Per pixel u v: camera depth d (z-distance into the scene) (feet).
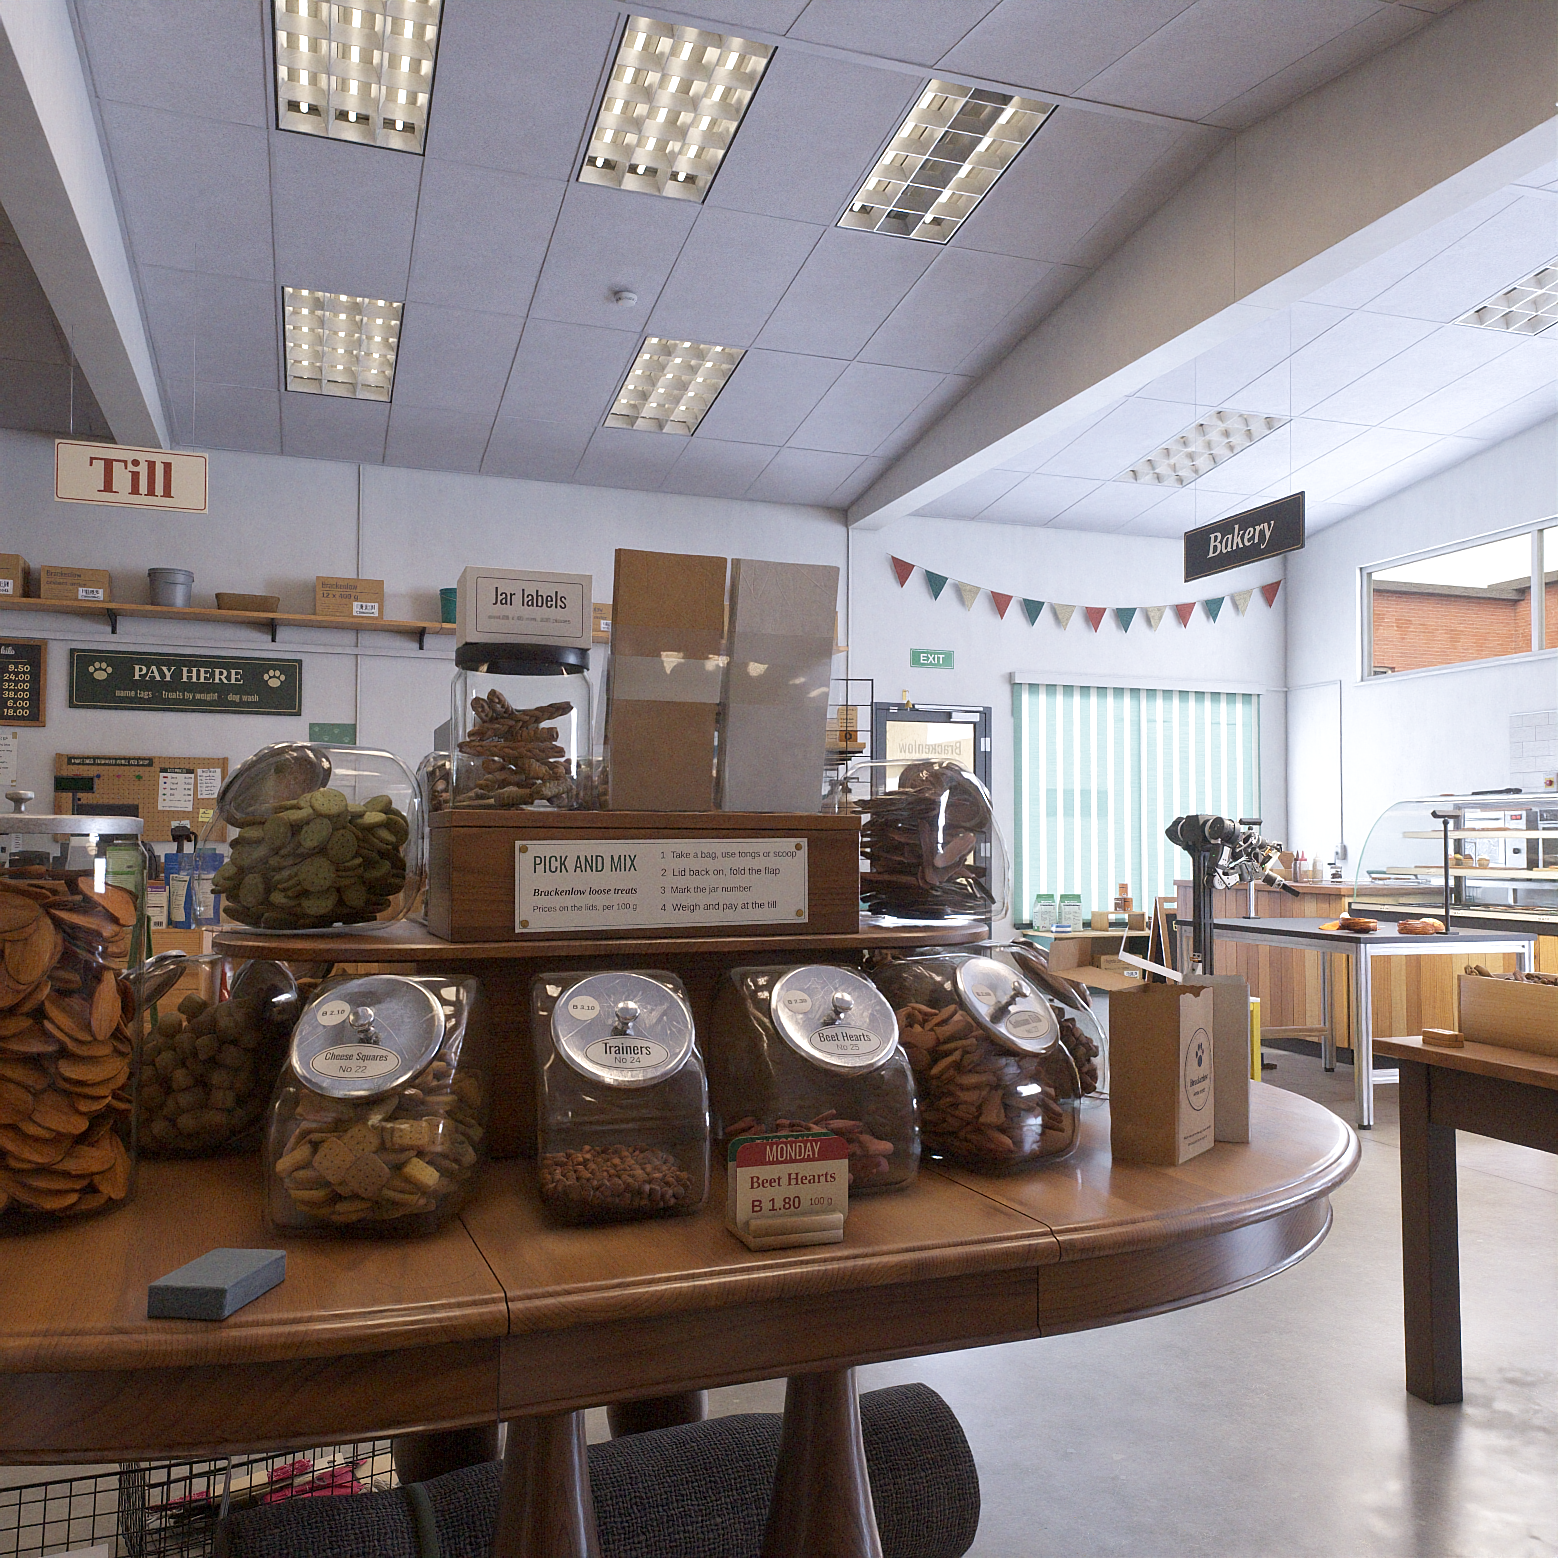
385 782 29.356
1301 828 36.562
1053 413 24.257
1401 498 33.498
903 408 27.736
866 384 26.614
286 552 28.861
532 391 26.392
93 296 19.456
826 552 32.917
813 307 23.660
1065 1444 8.434
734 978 5.384
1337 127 17.530
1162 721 35.820
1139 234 21.617
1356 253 17.776
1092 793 35.039
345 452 28.864
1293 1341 10.218
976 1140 4.838
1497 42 15.245
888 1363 9.690
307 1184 4.031
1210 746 36.286
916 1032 5.058
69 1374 3.392
